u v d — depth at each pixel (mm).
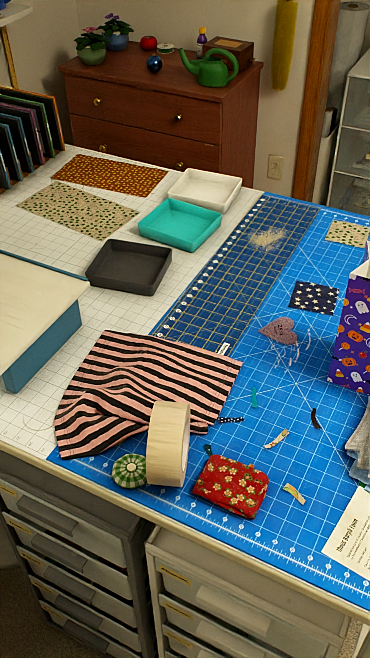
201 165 2501
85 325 1181
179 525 871
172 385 1034
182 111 2387
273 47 2400
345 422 993
